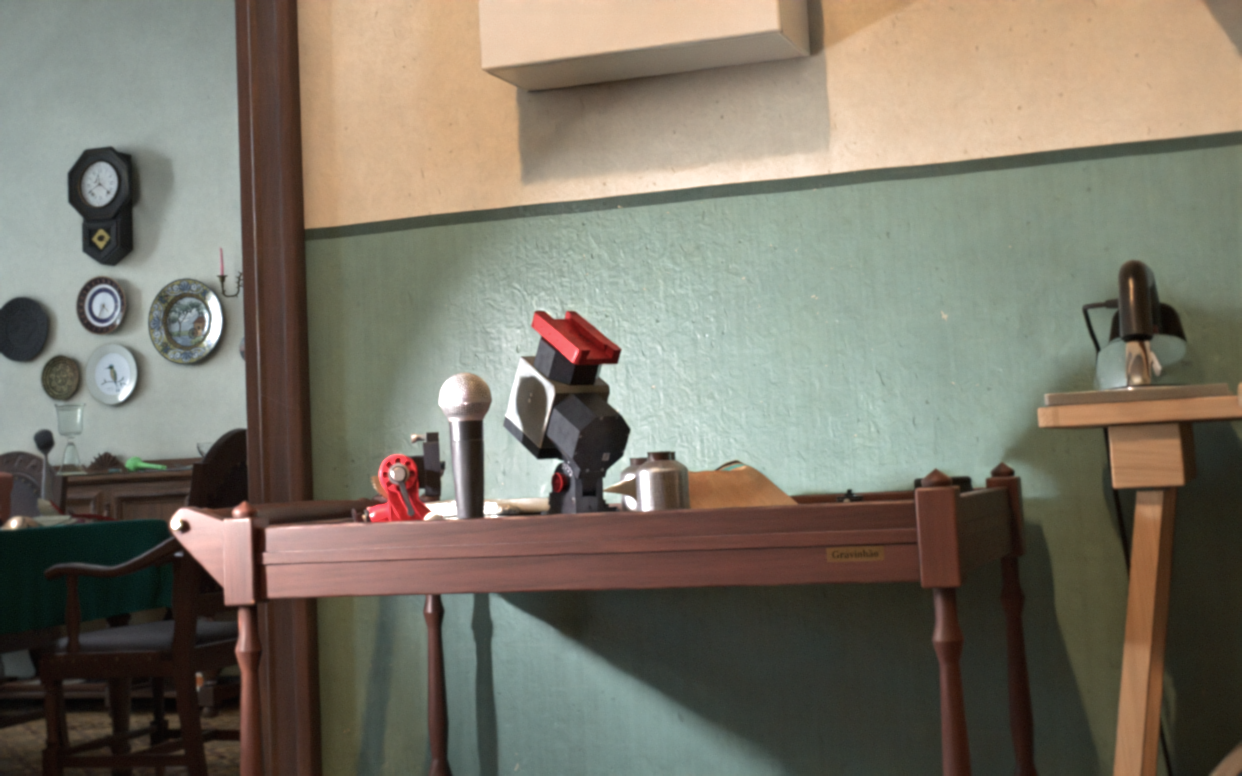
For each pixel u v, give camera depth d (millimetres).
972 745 2011
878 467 2075
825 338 2110
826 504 1589
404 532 1727
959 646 1538
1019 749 1919
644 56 2106
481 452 1756
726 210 2166
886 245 2095
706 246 2170
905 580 1559
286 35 2367
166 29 7675
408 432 2285
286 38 2366
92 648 4707
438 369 2278
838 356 2103
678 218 2186
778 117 2154
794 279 2129
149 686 7109
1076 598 1986
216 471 4740
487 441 2246
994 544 1807
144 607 5401
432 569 1713
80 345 7681
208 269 7496
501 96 2282
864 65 2123
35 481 5999
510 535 1689
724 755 2107
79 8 7840
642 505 1720
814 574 1586
